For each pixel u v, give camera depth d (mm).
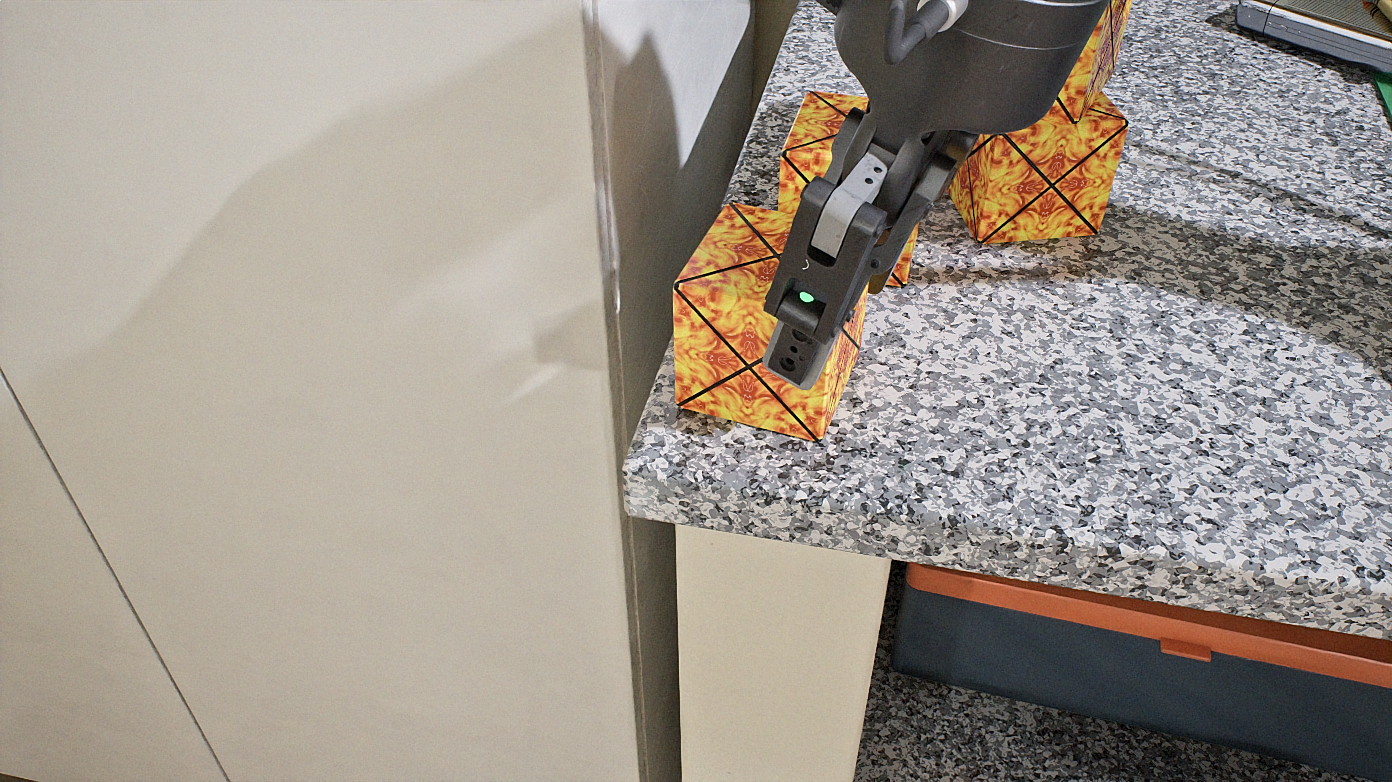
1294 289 521
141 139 568
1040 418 455
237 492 753
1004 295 519
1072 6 306
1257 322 503
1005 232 547
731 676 573
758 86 962
